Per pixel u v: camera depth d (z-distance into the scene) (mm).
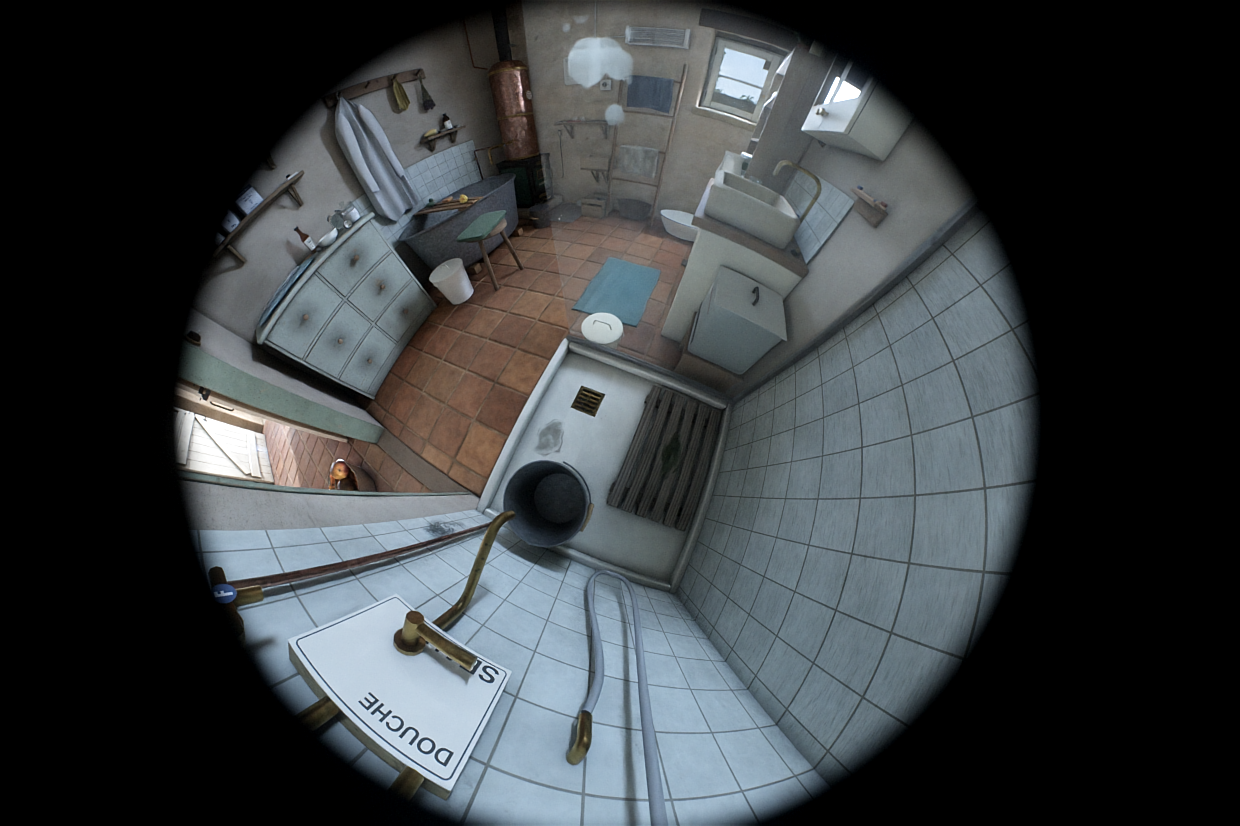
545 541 581
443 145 732
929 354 133
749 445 675
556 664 220
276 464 801
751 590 370
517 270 1442
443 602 240
